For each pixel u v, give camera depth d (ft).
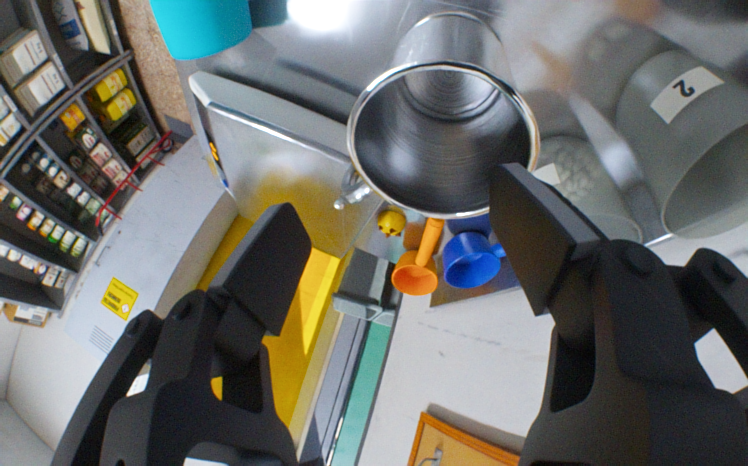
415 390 1.554
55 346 2.067
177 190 3.977
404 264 1.374
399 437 1.399
